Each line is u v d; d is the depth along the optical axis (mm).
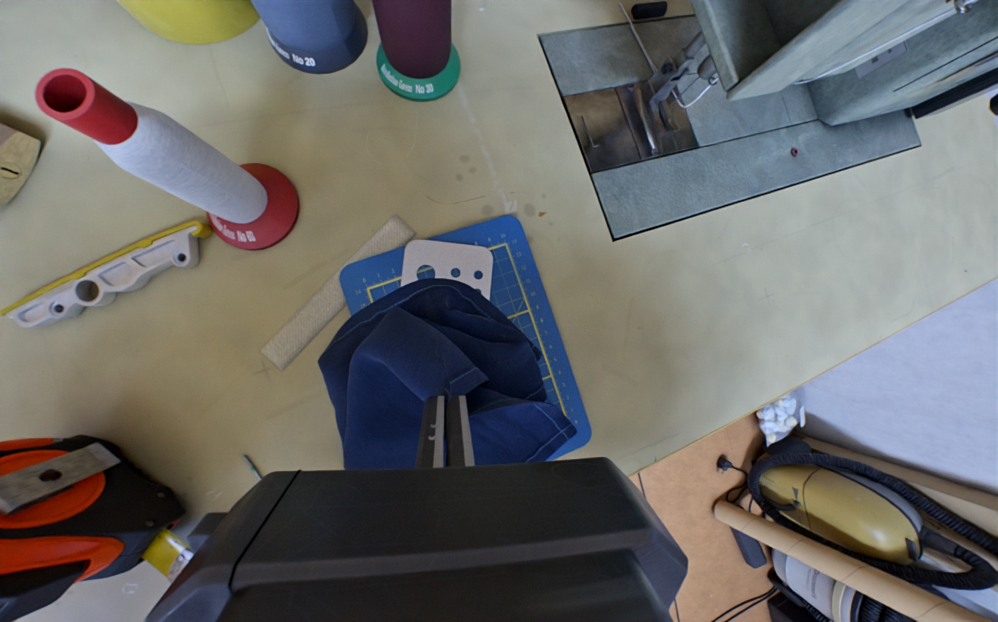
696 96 233
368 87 193
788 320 242
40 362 158
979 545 676
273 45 179
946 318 700
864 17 98
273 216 174
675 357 223
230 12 168
